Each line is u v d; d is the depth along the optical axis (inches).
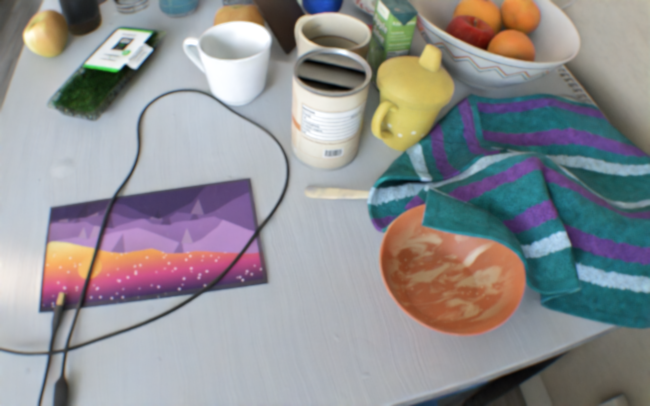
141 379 14.16
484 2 23.69
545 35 24.28
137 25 26.09
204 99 22.20
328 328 15.81
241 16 22.43
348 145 19.05
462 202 16.44
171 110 21.63
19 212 17.57
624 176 19.87
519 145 21.56
